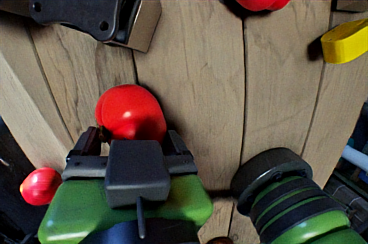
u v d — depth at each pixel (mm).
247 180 214
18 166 1212
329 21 151
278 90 191
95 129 123
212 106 197
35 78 166
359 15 144
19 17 132
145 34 125
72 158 76
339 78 184
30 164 1201
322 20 149
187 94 189
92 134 114
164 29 155
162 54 167
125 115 119
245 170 231
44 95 177
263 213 175
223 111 201
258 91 191
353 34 107
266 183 207
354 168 1450
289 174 203
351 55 116
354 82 187
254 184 205
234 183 245
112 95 121
